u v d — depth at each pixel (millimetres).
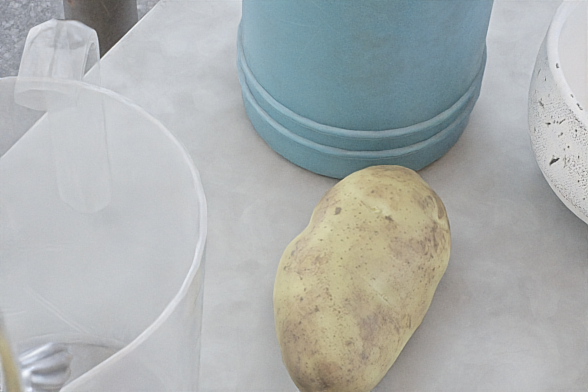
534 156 590
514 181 582
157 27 629
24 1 1420
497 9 644
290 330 489
